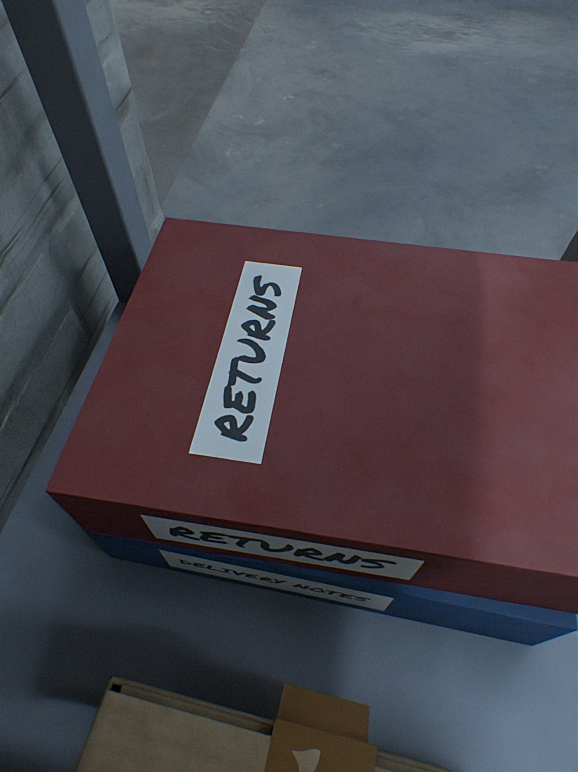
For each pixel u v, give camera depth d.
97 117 0.416
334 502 0.304
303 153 1.032
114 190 0.463
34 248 0.486
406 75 1.195
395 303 0.388
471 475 0.313
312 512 0.300
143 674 0.388
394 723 0.371
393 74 1.198
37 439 0.542
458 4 1.395
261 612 0.411
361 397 0.343
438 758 0.361
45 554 0.436
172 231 0.431
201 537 0.334
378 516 0.299
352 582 0.352
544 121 1.092
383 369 0.355
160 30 1.314
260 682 0.385
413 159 1.021
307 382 0.350
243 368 0.355
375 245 0.422
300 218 0.926
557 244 0.889
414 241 0.893
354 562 0.325
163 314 0.382
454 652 0.396
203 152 1.033
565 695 0.381
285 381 0.350
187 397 0.343
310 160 1.019
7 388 0.480
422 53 1.251
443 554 0.287
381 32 1.309
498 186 0.975
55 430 0.500
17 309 0.476
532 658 0.394
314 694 0.289
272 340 0.369
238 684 0.385
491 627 0.375
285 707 0.280
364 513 0.300
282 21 1.342
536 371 0.355
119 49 0.575
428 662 0.392
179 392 0.345
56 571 0.428
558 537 0.293
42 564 0.432
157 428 0.330
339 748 0.239
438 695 0.381
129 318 0.380
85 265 0.579
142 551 0.395
